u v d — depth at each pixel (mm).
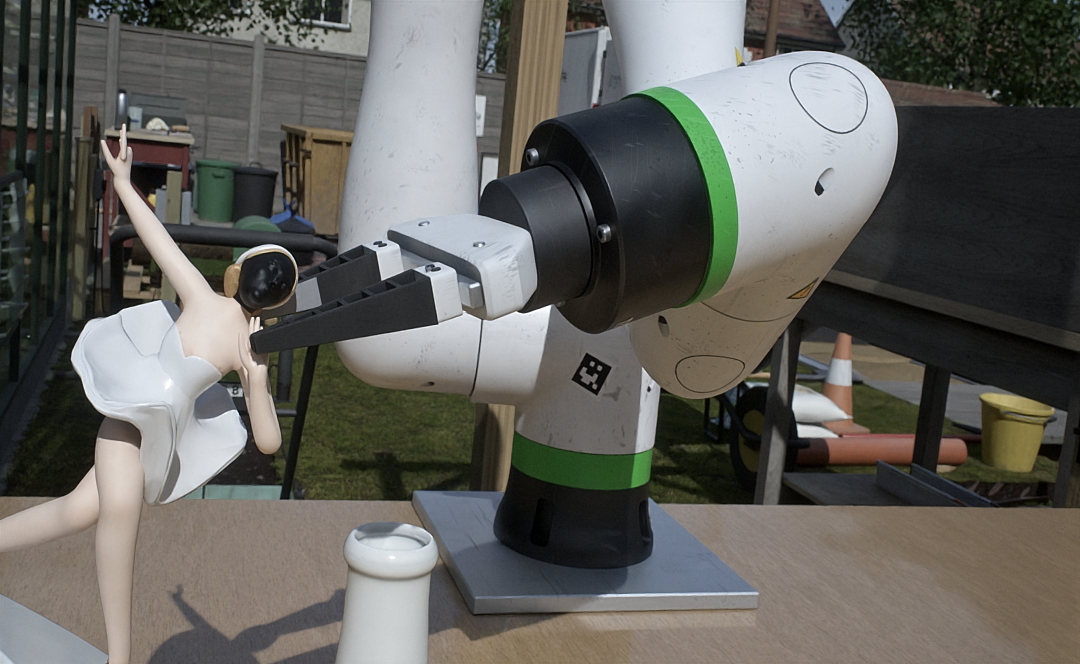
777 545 1176
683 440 4832
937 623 1016
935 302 2840
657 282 530
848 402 5370
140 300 6649
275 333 462
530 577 972
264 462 3978
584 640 898
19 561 925
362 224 957
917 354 2948
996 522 1346
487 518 1109
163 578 924
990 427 4988
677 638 922
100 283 6185
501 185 526
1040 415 4891
